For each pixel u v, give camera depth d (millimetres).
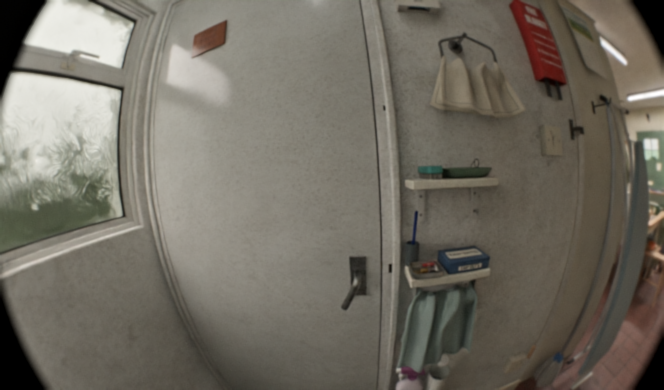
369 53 434
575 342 478
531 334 483
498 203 448
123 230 455
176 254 586
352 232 502
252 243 537
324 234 510
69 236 241
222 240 549
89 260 291
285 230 520
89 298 255
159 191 560
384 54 414
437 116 439
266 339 590
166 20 459
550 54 313
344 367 574
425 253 487
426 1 361
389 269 503
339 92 459
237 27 455
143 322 438
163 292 577
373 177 478
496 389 531
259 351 607
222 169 518
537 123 399
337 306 536
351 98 458
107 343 257
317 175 492
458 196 459
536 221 437
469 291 407
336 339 556
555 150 379
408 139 455
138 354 357
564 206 415
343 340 554
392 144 444
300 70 460
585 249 431
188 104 505
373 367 563
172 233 575
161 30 459
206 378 634
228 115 495
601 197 393
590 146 381
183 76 494
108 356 236
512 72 388
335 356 569
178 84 500
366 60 440
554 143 375
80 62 196
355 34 431
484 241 465
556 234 430
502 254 463
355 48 437
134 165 507
